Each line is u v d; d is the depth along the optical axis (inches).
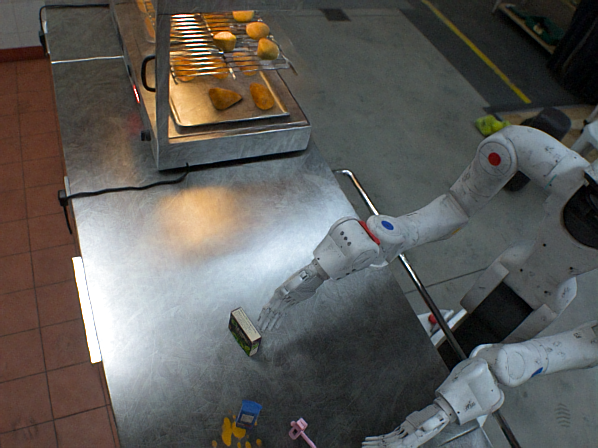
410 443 34.79
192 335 42.06
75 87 59.13
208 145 52.56
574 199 37.31
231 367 40.97
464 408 35.76
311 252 50.39
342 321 45.99
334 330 45.21
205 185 53.21
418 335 46.67
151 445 35.71
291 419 39.20
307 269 38.95
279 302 40.40
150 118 51.84
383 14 170.46
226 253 48.18
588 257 37.78
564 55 160.33
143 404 37.51
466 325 52.55
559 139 106.96
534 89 159.51
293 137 56.88
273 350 42.73
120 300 42.68
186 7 39.27
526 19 180.04
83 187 49.65
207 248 48.09
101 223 47.34
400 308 48.23
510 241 110.44
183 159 52.70
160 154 50.81
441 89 145.90
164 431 36.56
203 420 37.72
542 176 37.70
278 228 51.50
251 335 40.06
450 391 36.13
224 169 55.30
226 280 46.24
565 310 100.72
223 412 38.44
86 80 60.37
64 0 71.35
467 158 126.73
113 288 43.26
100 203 48.83
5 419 66.15
